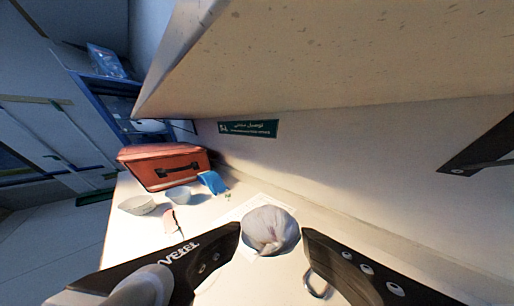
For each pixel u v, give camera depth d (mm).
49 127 983
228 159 571
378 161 197
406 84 85
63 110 990
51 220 961
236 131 418
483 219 152
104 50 703
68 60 908
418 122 152
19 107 868
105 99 1106
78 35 726
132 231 289
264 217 90
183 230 293
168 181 466
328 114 214
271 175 404
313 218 331
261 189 461
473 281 174
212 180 447
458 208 162
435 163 158
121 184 517
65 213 1037
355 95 117
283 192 378
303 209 351
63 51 880
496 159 126
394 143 175
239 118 383
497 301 166
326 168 262
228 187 494
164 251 57
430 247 202
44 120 955
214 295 181
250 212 101
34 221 951
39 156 1014
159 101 150
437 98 129
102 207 1113
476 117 126
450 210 168
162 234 282
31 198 1087
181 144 607
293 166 322
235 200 409
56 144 1042
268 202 398
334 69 63
